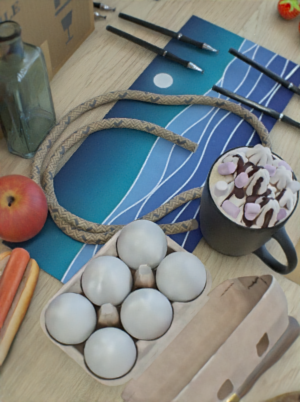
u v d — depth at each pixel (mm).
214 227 538
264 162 515
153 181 630
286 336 532
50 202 591
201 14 751
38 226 560
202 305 529
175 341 514
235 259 594
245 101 668
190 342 516
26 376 535
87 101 667
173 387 498
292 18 737
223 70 702
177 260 510
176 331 518
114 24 739
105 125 650
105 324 510
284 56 721
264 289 486
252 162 519
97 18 743
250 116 658
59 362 542
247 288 511
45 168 627
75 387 532
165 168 637
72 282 537
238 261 593
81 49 718
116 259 519
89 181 628
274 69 706
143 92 670
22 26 574
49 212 610
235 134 659
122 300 524
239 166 517
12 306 546
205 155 646
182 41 718
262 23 747
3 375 534
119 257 551
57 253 590
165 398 493
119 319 516
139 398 489
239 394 514
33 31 599
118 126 654
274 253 598
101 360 475
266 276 468
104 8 745
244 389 515
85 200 618
